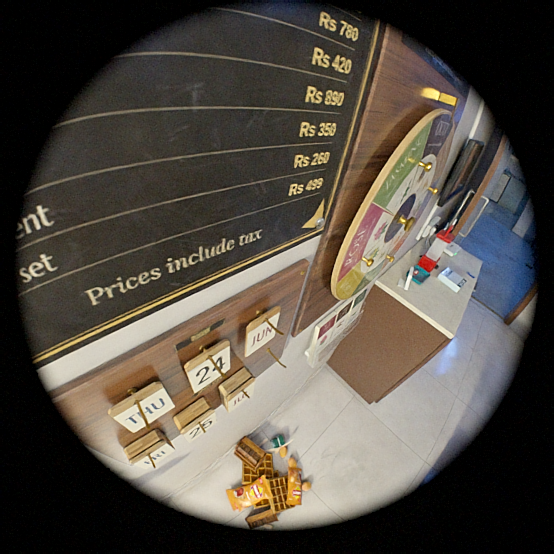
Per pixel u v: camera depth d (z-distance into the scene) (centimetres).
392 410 140.8
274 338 51.0
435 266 116.4
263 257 29.4
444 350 181.4
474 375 164.7
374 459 117.8
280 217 27.2
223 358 35.3
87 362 21.4
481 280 267.5
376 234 50.3
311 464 114.0
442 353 178.9
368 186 40.0
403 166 39.1
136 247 16.9
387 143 35.9
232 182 19.7
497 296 247.5
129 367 24.0
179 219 18.2
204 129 15.5
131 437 32.8
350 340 134.9
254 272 33.5
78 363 20.6
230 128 16.7
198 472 96.0
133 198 14.8
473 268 127.6
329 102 21.8
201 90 13.7
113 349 23.1
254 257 28.1
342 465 114.7
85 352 20.6
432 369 166.7
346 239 41.7
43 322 14.3
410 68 28.1
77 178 11.8
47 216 11.5
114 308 18.4
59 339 15.9
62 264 13.6
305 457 116.5
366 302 116.0
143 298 20.0
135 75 10.8
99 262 15.4
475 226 400.2
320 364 144.0
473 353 181.4
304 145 23.1
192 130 14.9
